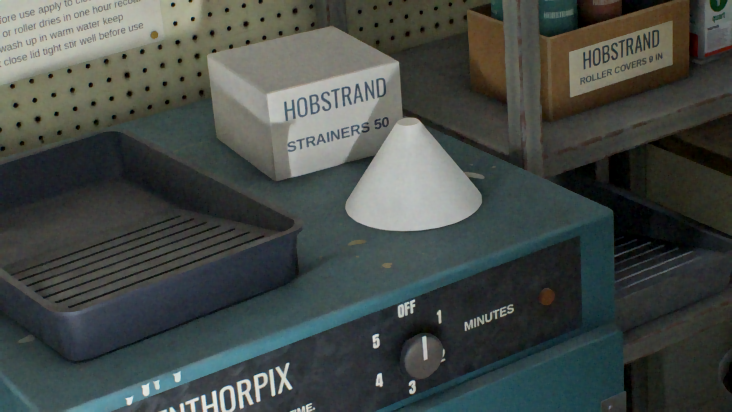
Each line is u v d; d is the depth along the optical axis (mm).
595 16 2170
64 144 1973
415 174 1849
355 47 2064
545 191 1912
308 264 1786
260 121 1978
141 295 1634
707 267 2309
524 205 1882
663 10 2201
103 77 2199
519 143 2033
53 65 2154
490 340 1813
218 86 2070
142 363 1618
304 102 1968
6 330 1698
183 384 1607
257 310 1700
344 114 1999
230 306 1711
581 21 2182
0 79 2119
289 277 1743
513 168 1977
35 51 2134
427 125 2193
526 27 1975
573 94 2157
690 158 2588
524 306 1825
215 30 2270
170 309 1662
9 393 1603
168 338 1659
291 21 2333
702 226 2543
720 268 2326
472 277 1771
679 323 2283
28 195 1959
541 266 1821
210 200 1865
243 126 2030
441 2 2466
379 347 1729
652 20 2195
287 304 1707
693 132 2613
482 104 2225
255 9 2295
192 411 1623
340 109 1994
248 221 1810
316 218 1889
